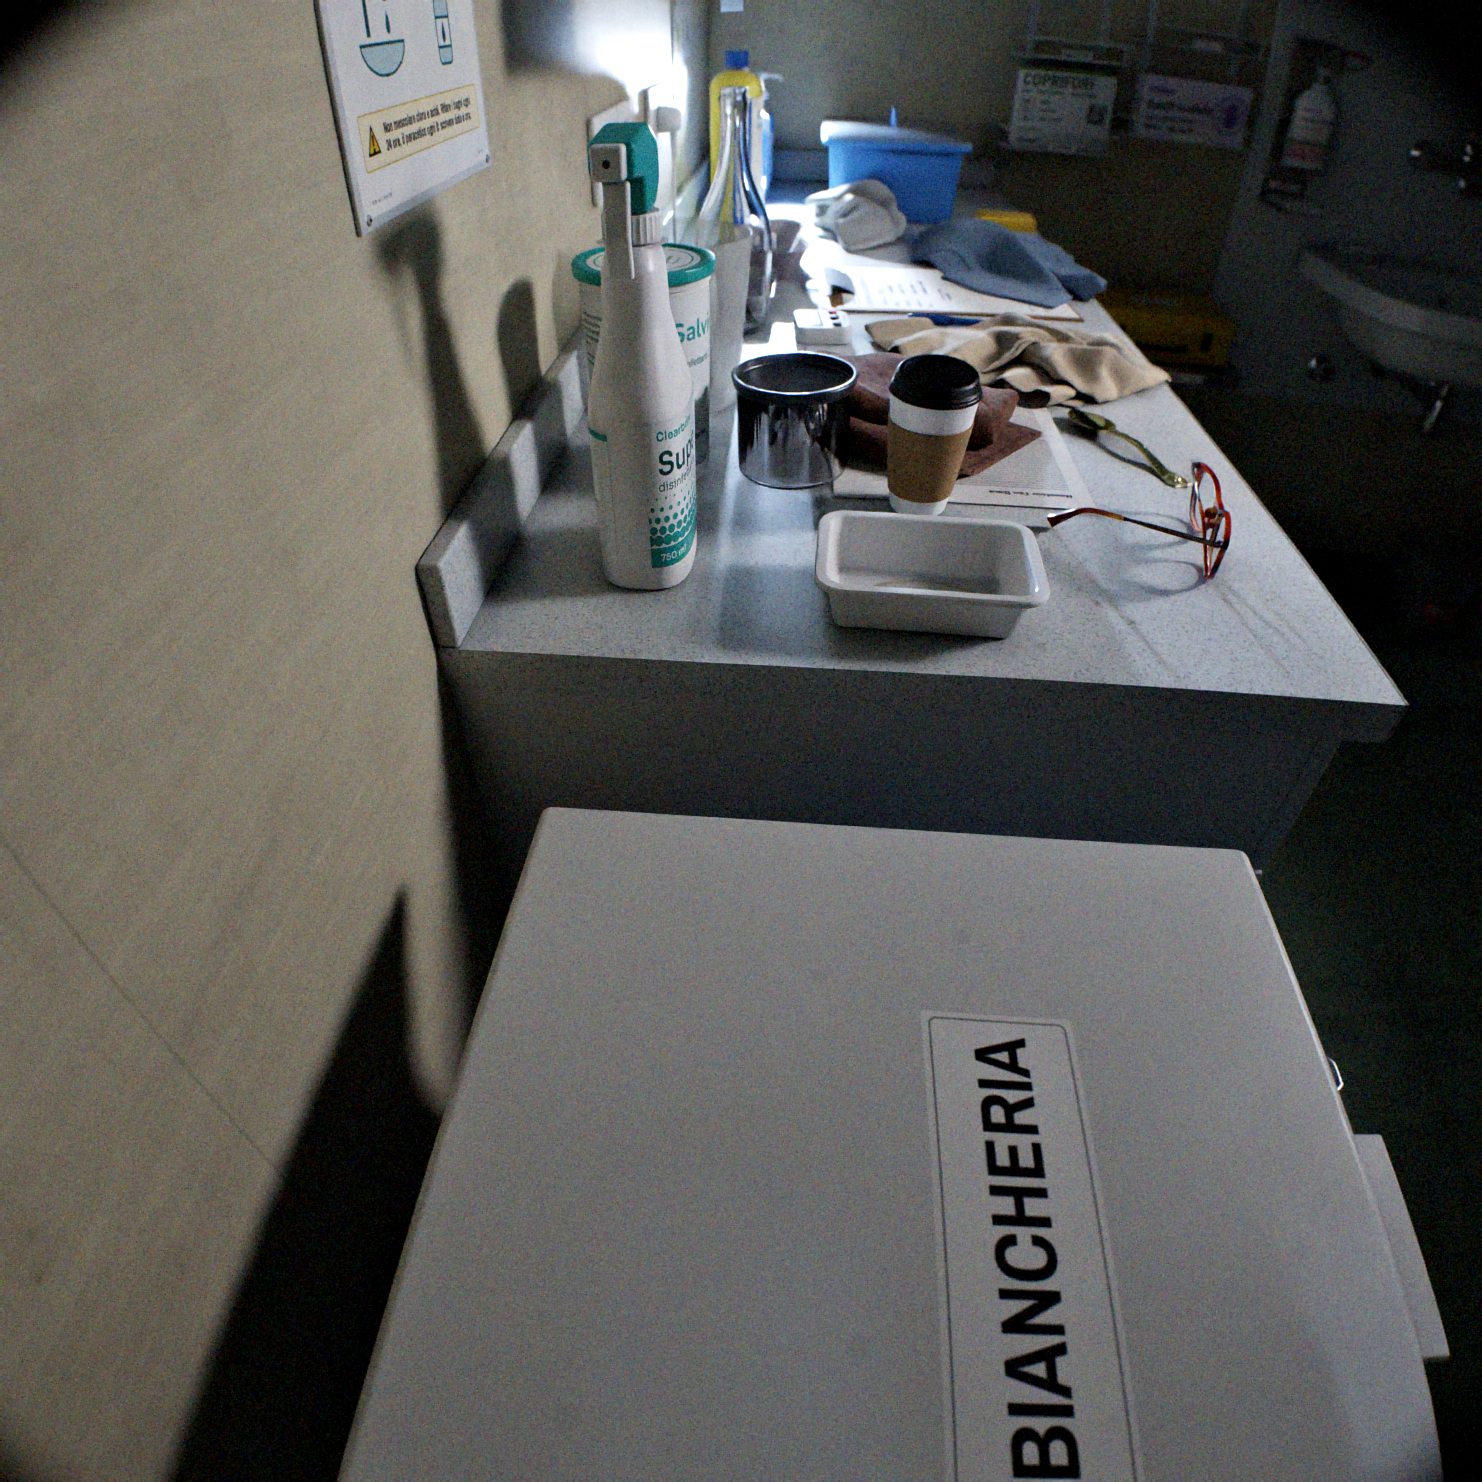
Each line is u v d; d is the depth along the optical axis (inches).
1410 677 79.58
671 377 20.63
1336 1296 12.32
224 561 13.29
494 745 24.34
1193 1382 11.63
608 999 16.43
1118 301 69.67
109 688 11.01
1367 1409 11.08
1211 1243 13.06
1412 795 68.03
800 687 21.79
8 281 8.56
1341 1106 14.65
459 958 24.99
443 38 18.44
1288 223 68.17
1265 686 20.83
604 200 17.46
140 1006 11.88
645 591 23.84
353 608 17.62
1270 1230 13.15
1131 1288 12.64
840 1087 15.15
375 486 18.14
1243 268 71.26
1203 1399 11.45
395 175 17.18
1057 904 17.99
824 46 63.84
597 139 16.73
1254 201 67.44
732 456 30.01
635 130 17.18
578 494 28.00
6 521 9.08
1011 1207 13.61
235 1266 14.24
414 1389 11.72
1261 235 69.19
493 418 24.92
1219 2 57.75
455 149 19.99
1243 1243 13.03
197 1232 13.19
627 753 24.09
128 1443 11.15
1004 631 21.89
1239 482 29.06
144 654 11.64
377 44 15.59
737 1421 11.51
